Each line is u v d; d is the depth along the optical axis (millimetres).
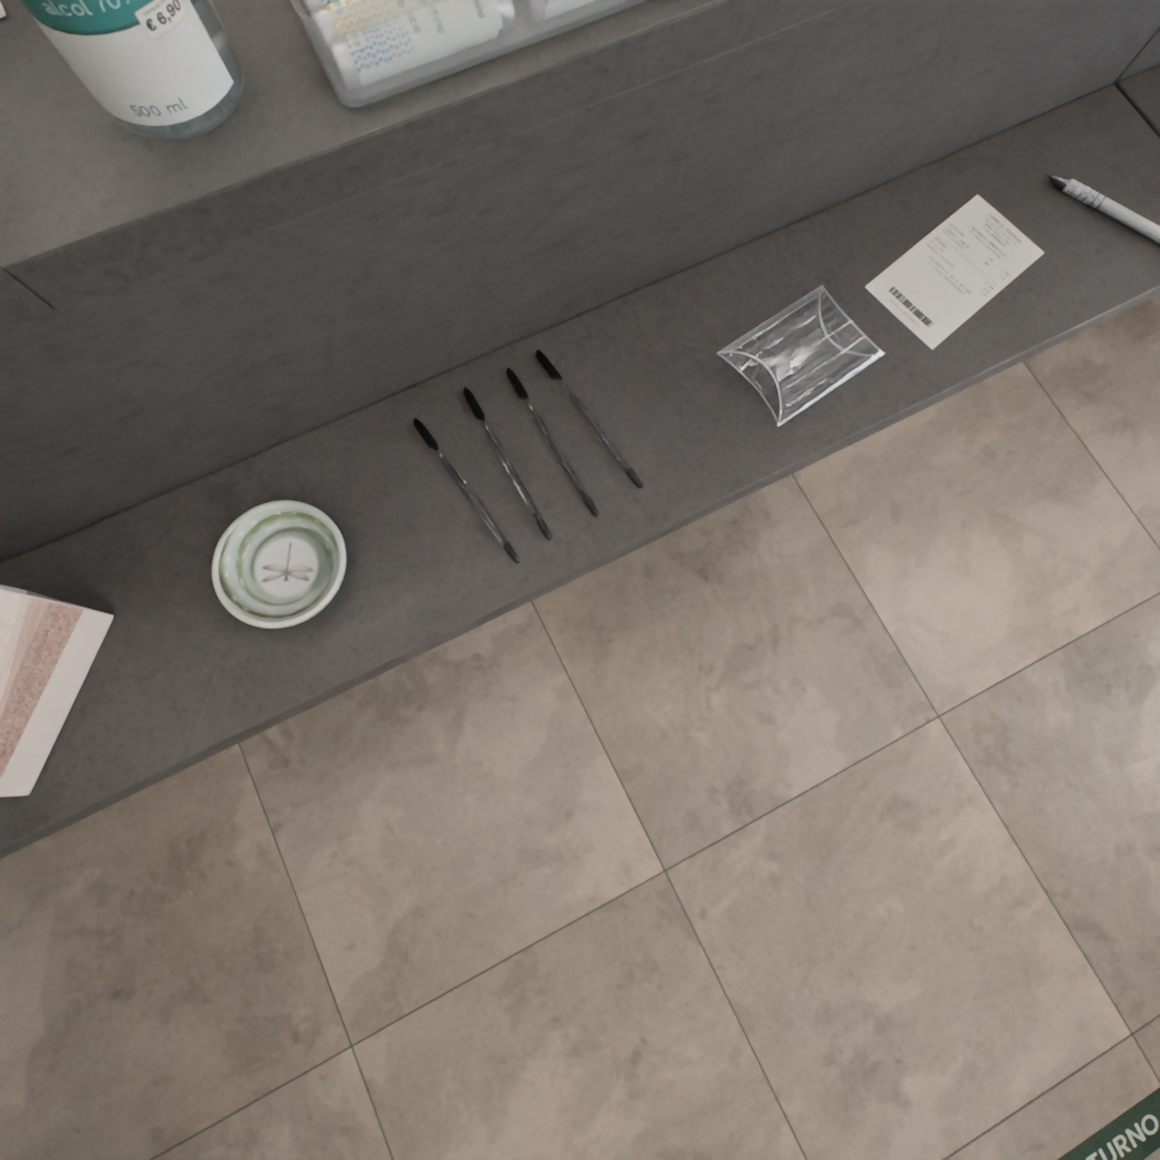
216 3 319
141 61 264
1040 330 527
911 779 1139
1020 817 1128
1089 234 549
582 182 395
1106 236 549
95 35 251
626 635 1188
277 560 461
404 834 1103
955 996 1062
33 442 380
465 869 1092
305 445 491
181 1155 992
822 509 1252
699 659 1181
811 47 383
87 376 356
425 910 1076
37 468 400
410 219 360
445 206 363
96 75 268
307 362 426
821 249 541
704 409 505
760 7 341
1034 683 1183
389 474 487
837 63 405
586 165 384
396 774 1125
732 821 1118
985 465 1281
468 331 476
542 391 505
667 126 386
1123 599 1223
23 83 305
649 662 1178
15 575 464
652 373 511
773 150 451
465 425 497
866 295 531
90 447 405
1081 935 1087
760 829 1115
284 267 350
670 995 1054
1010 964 1075
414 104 307
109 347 345
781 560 1227
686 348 517
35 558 467
